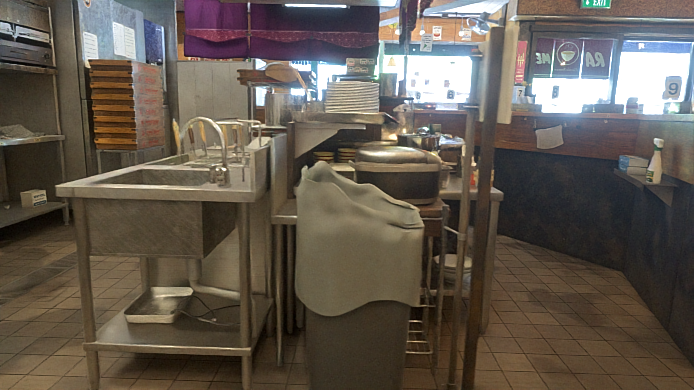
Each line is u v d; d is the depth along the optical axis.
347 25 4.484
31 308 2.424
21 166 4.074
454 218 2.743
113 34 4.359
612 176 3.233
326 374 1.498
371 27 4.483
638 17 5.262
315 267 1.397
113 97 3.911
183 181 2.045
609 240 3.286
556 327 2.359
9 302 2.490
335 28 4.503
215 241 1.794
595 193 3.349
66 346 2.056
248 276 1.644
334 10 4.465
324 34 4.515
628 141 3.093
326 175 1.724
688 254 2.163
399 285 1.403
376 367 1.488
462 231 1.660
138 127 4.014
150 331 1.802
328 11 4.463
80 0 3.831
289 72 3.718
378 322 1.451
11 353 1.987
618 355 2.098
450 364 1.765
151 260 2.190
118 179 1.839
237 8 4.475
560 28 5.579
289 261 2.149
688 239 2.177
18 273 2.912
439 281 1.836
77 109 3.968
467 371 1.533
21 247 3.431
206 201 1.671
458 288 1.701
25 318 2.311
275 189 1.801
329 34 4.523
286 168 2.071
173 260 2.188
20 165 4.073
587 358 2.066
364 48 4.478
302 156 2.473
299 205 1.425
